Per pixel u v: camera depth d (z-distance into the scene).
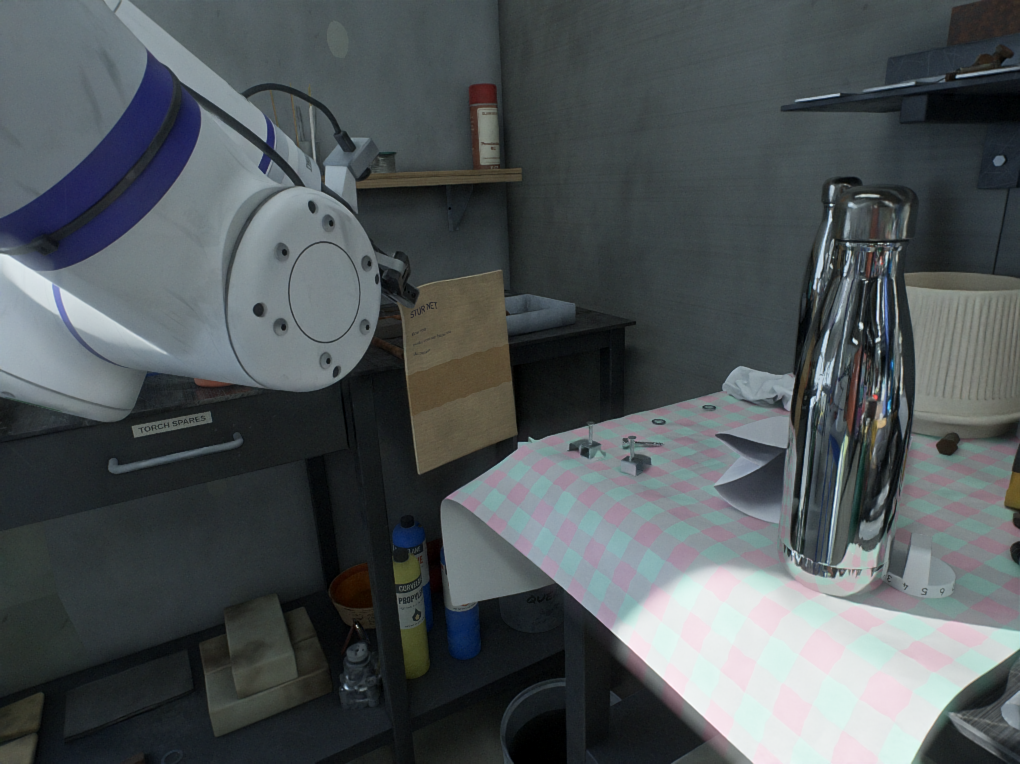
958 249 0.772
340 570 1.707
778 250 0.991
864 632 0.384
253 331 0.276
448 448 0.750
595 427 0.719
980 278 0.704
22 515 0.839
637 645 0.483
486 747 1.390
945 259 0.786
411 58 1.474
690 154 1.108
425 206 1.577
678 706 0.820
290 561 1.631
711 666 0.428
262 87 0.491
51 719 1.287
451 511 0.716
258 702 1.246
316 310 0.304
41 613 1.377
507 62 1.556
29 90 0.200
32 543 1.336
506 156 1.642
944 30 0.742
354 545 1.710
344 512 1.672
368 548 1.122
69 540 1.369
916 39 0.769
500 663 1.380
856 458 0.383
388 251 1.558
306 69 1.372
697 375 1.194
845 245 0.370
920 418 0.650
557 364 1.616
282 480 1.568
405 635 1.312
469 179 1.457
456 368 0.734
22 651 1.377
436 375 0.716
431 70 1.503
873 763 0.339
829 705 0.364
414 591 1.291
